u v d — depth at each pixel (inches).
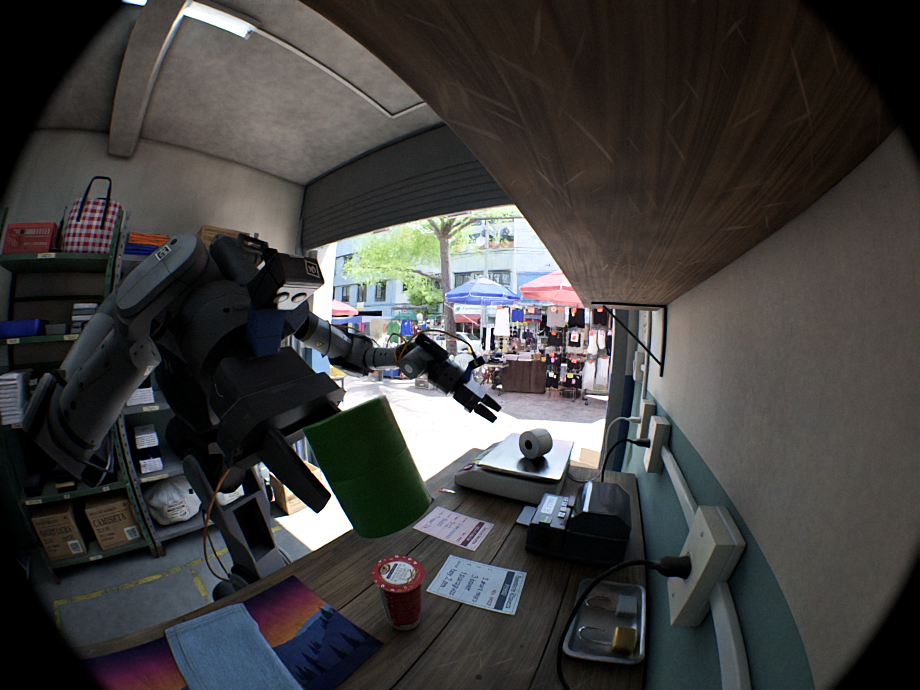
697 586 6.08
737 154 3.23
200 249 7.21
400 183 61.80
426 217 60.91
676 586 7.62
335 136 56.94
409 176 60.12
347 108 46.91
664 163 4.53
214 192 54.03
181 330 6.57
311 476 6.39
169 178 40.09
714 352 12.07
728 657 2.82
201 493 17.39
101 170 19.91
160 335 12.97
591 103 3.40
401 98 45.92
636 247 10.34
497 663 9.71
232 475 20.51
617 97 3.09
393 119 53.17
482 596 14.92
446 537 21.26
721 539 6.12
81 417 3.93
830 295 3.23
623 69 2.45
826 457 3.01
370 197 66.35
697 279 13.27
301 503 69.03
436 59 2.75
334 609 12.28
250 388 6.51
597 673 8.15
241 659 6.22
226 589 24.03
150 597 19.69
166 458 43.29
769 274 6.33
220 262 8.92
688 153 3.90
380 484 6.42
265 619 9.78
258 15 15.01
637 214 7.38
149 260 6.14
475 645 10.99
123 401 6.00
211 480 18.46
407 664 9.36
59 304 18.40
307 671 7.39
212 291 7.19
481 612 13.55
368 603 13.42
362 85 40.27
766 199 4.12
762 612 3.01
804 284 4.35
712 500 9.40
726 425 9.69
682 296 18.70
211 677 4.10
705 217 6.31
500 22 2.03
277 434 6.48
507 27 2.10
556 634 11.43
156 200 38.80
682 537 11.64
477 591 15.38
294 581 13.66
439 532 21.89
